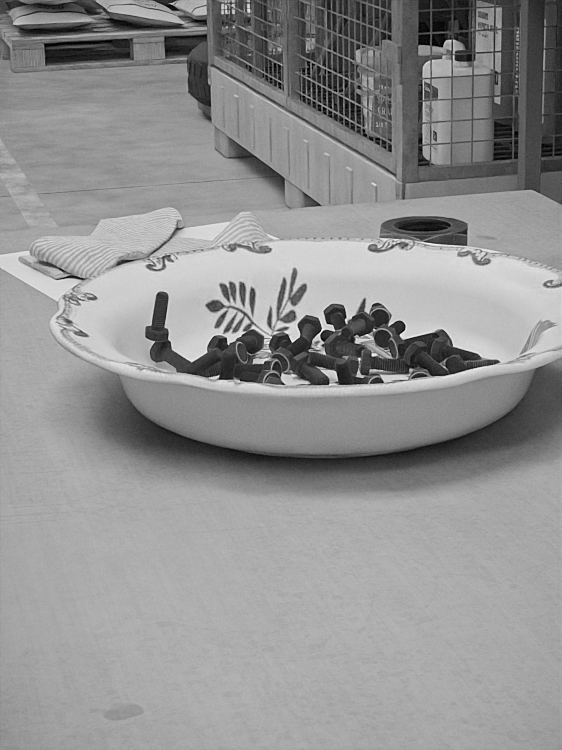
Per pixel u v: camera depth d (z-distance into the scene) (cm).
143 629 72.5
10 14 806.6
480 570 77.3
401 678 68.0
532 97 389.0
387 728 64.4
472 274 105.4
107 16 844.2
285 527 82.3
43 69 776.7
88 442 93.7
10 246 135.3
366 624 72.5
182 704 66.4
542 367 104.2
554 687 67.1
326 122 459.4
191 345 105.1
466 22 510.9
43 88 731.5
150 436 94.4
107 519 83.6
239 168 566.0
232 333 107.1
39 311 117.9
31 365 106.7
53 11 784.9
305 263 109.0
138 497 86.2
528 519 82.6
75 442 93.7
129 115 664.9
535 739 63.4
